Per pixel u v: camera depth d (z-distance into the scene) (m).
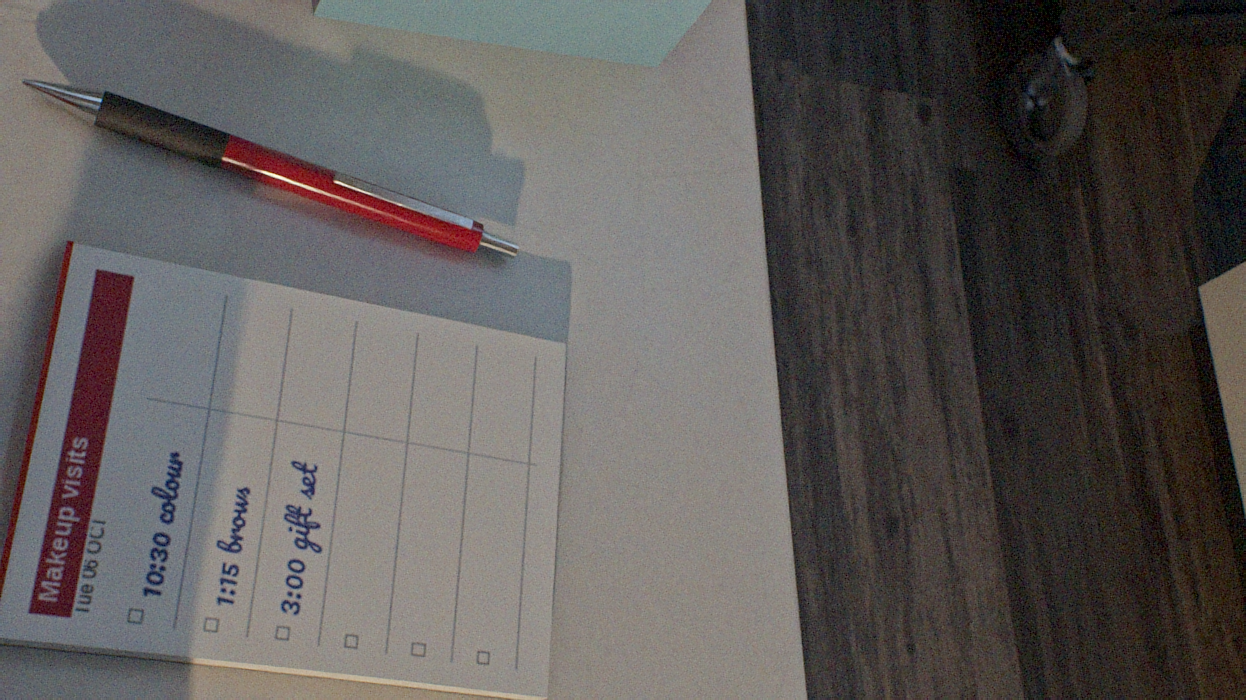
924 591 1.622
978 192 1.852
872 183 1.794
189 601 0.407
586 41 0.520
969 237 1.822
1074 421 1.783
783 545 0.491
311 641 0.415
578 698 0.447
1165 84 2.043
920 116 1.860
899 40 1.890
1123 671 1.683
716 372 0.504
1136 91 2.018
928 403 1.712
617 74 0.532
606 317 0.495
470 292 0.480
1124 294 1.883
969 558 1.659
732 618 0.475
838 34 1.855
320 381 0.442
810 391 1.657
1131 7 1.769
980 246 1.823
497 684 0.431
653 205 0.518
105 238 0.441
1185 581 1.760
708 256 0.520
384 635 0.423
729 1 0.563
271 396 0.435
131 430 0.417
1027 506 1.713
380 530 0.433
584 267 0.499
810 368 1.667
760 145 1.750
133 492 0.411
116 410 0.417
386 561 0.431
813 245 1.728
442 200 0.487
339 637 0.419
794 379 1.654
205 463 0.421
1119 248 1.908
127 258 0.433
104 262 0.431
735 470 0.494
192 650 0.403
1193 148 2.020
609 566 0.465
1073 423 1.781
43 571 0.396
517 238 0.493
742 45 0.558
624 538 0.470
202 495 0.418
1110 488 1.767
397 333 0.457
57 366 0.416
